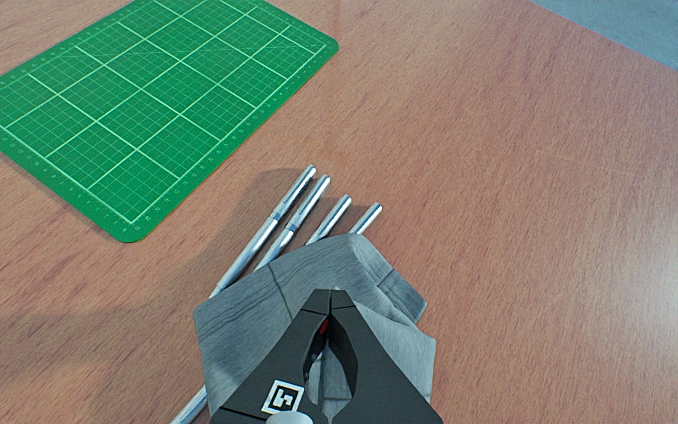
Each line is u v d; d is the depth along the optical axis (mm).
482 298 226
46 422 169
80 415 172
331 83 298
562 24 383
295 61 301
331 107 285
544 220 260
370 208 237
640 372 216
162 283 205
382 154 269
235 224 228
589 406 203
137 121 253
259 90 281
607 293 238
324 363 171
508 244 246
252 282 201
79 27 291
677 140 319
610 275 245
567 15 1820
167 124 255
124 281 203
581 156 295
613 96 337
